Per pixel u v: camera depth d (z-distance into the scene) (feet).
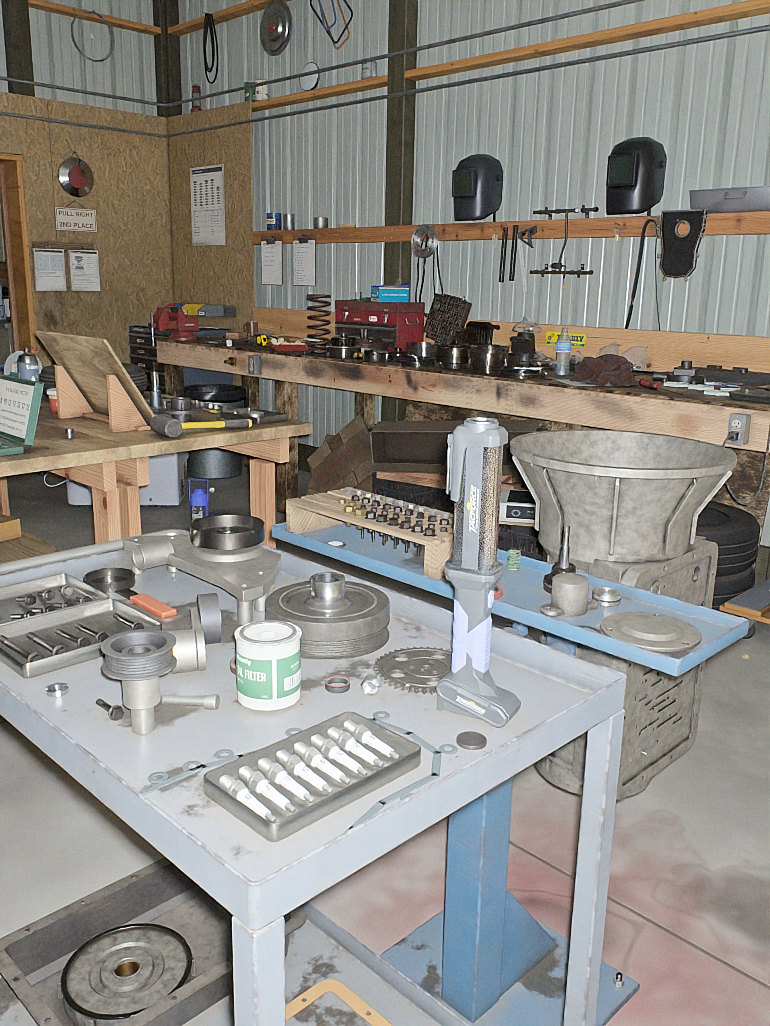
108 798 2.791
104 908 5.172
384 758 3.090
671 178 13.300
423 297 17.103
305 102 18.559
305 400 20.135
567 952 5.831
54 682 3.629
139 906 5.344
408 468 14.939
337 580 4.156
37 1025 4.621
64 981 4.697
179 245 21.911
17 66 18.938
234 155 19.804
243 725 3.312
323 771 2.976
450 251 16.456
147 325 21.585
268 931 2.317
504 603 4.098
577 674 3.668
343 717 3.272
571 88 14.163
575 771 5.549
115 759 3.063
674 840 7.102
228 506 17.129
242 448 9.809
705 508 12.964
